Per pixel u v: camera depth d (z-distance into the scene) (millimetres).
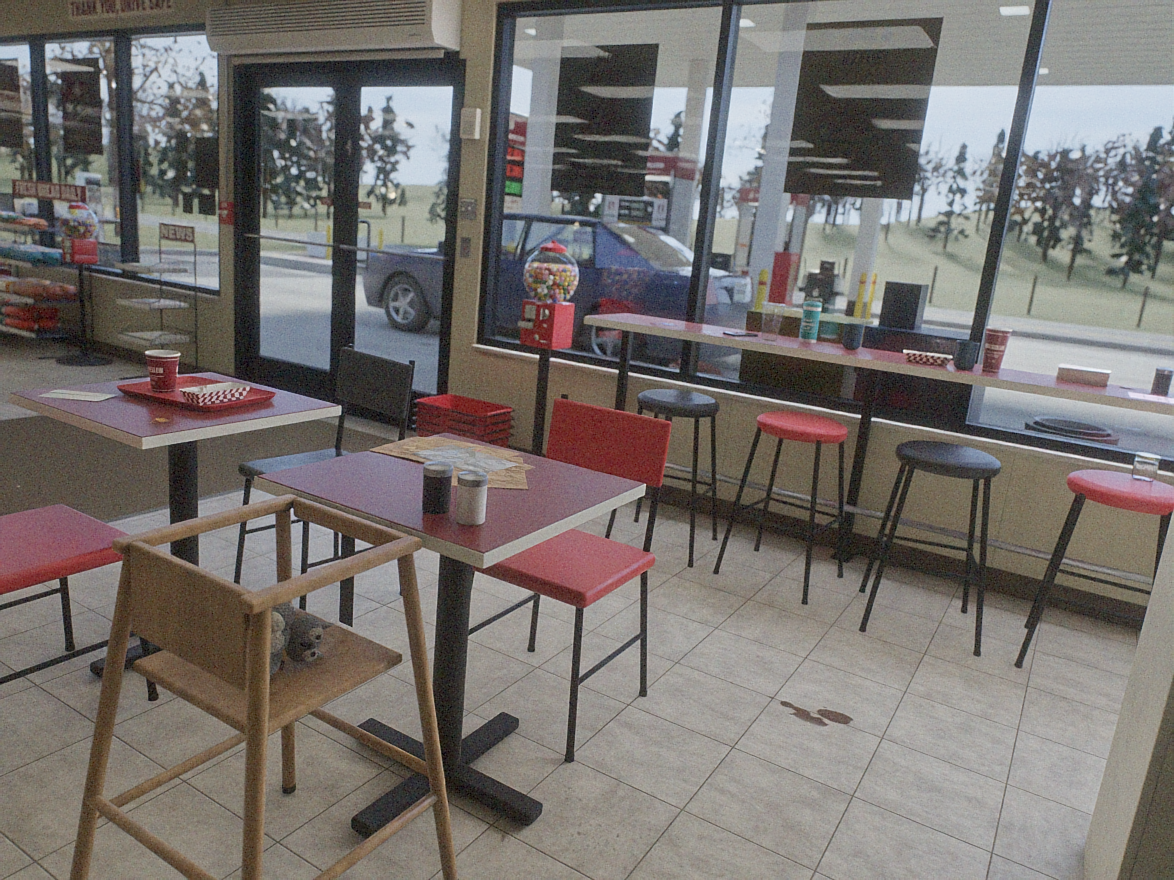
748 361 4124
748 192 15510
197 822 1807
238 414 2239
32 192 6794
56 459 4064
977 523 3518
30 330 6551
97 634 2527
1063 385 3012
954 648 2963
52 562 1950
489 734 2146
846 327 3520
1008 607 3368
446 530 1546
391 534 1519
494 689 2430
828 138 3675
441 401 4639
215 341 5985
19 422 4623
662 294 7907
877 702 2554
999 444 3401
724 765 2175
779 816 1999
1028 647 2849
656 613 3020
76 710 2153
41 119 6835
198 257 18256
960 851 1937
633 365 4279
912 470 2931
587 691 2465
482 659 2590
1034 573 3433
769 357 4065
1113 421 8058
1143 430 7718
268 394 2455
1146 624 1811
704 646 2806
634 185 4192
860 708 2511
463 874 1732
